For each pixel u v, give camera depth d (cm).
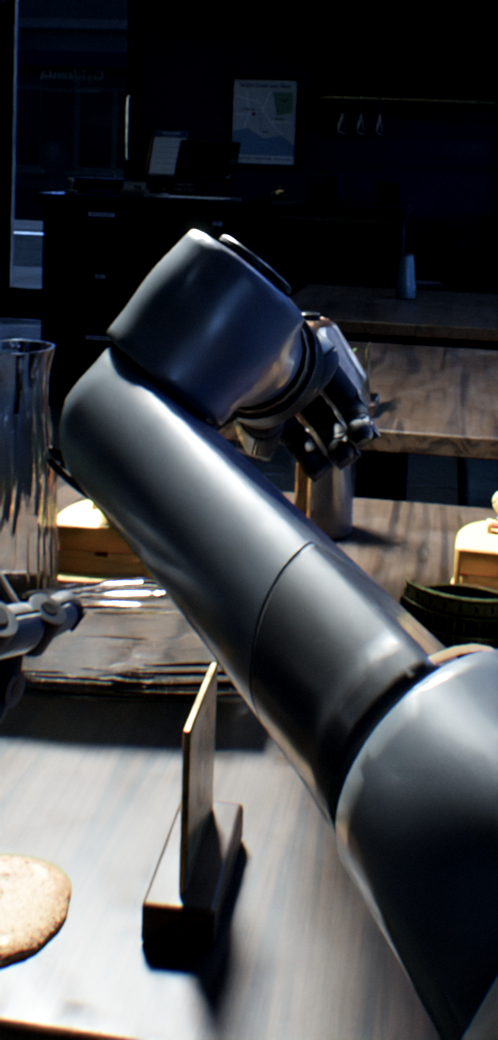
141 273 434.2
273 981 43.8
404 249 463.5
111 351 47.0
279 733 31.1
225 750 61.0
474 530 86.9
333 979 44.0
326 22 624.0
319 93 625.5
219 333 45.3
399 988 43.7
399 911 24.5
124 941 45.7
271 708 31.3
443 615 69.1
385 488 172.1
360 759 27.2
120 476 41.0
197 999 42.7
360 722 28.2
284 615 32.1
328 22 623.9
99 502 42.8
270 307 46.2
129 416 42.7
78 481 44.8
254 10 629.3
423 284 600.1
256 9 629.1
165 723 63.6
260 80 630.7
